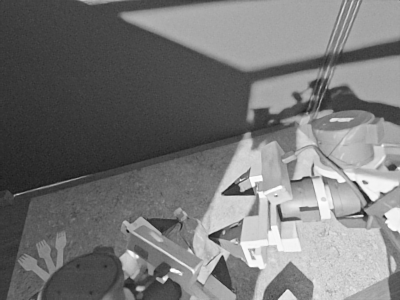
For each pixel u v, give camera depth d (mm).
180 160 839
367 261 563
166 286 266
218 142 907
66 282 180
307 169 786
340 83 819
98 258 203
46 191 758
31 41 500
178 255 247
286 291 495
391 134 695
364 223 261
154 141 804
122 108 679
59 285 178
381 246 588
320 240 605
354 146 239
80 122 662
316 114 957
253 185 383
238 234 273
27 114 597
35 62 528
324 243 599
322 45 780
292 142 890
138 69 619
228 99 794
